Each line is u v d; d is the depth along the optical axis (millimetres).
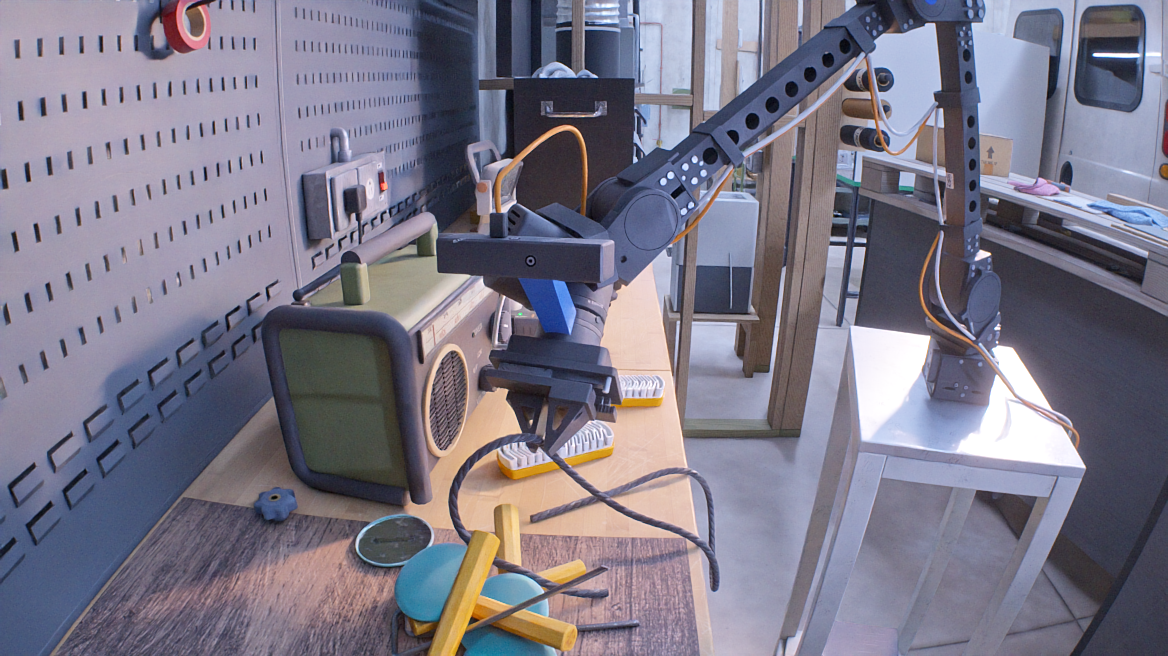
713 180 5659
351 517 577
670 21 5525
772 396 2489
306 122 852
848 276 3506
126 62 455
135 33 458
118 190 474
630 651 436
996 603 724
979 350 730
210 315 646
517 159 450
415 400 546
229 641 413
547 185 1452
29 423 371
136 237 508
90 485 435
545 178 1445
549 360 514
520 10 1616
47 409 393
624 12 2773
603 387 504
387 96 1179
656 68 5709
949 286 735
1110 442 1397
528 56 1818
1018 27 3331
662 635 450
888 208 2353
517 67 1625
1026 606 1511
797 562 1811
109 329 475
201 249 622
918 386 823
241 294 713
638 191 525
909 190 3285
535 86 1364
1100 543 1408
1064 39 2840
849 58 559
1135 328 1303
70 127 398
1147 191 2315
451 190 1712
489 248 438
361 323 520
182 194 577
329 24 882
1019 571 683
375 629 446
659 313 1101
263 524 553
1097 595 1485
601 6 2294
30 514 362
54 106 375
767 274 2867
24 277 365
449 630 396
